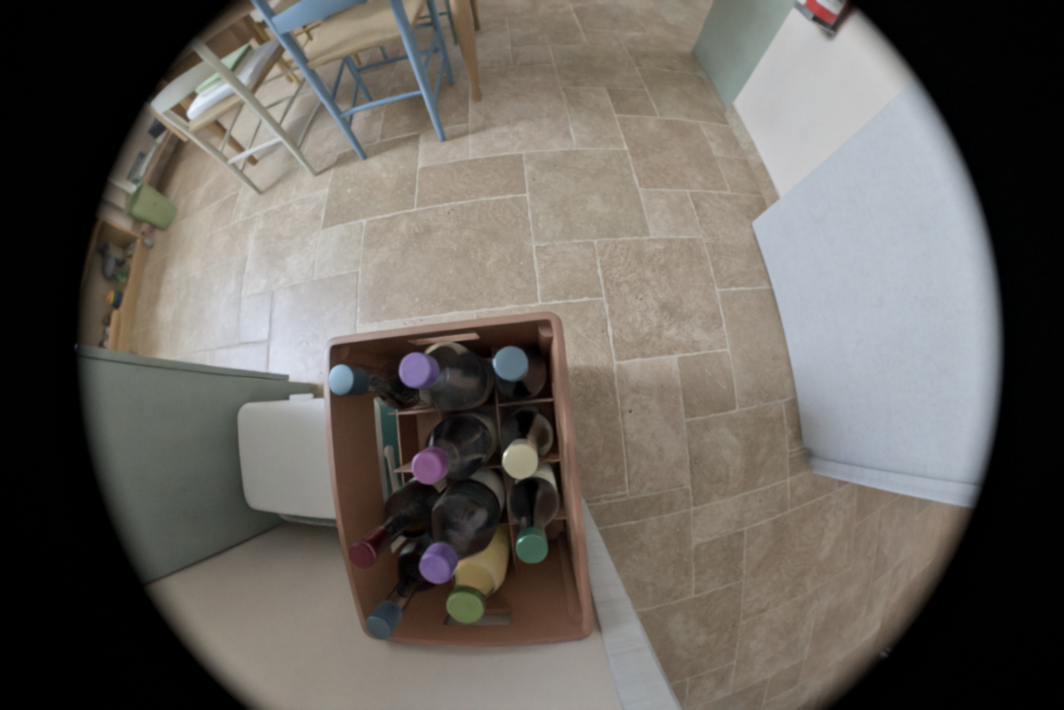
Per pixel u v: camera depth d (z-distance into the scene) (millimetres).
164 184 1021
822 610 693
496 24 1150
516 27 1142
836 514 765
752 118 896
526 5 1197
